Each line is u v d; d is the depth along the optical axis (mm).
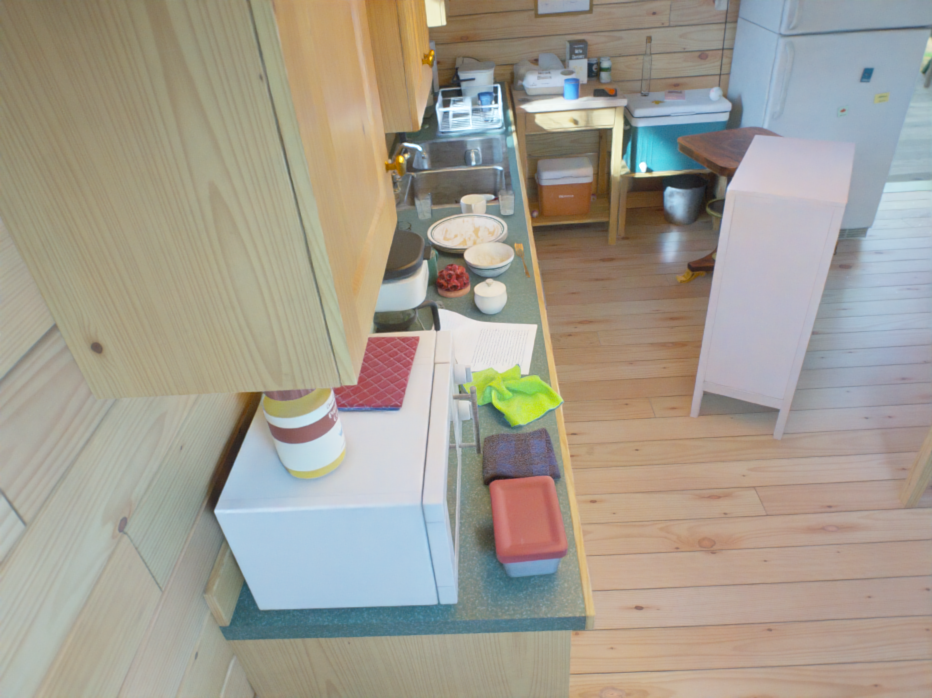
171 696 888
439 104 3246
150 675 840
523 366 1557
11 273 639
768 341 2333
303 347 712
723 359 2465
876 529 2153
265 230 630
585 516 2298
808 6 3066
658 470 2451
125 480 814
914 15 3080
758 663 1817
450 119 3083
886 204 4207
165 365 729
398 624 1030
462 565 1106
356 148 820
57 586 678
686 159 3797
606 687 1797
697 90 3862
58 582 680
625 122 3891
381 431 1019
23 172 597
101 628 747
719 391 2546
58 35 528
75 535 712
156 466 889
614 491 2383
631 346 3121
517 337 1658
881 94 3293
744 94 3662
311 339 706
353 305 750
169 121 569
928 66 6664
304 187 606
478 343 1651
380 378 1114
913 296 3292
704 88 3978
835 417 2611
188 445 982
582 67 3768
